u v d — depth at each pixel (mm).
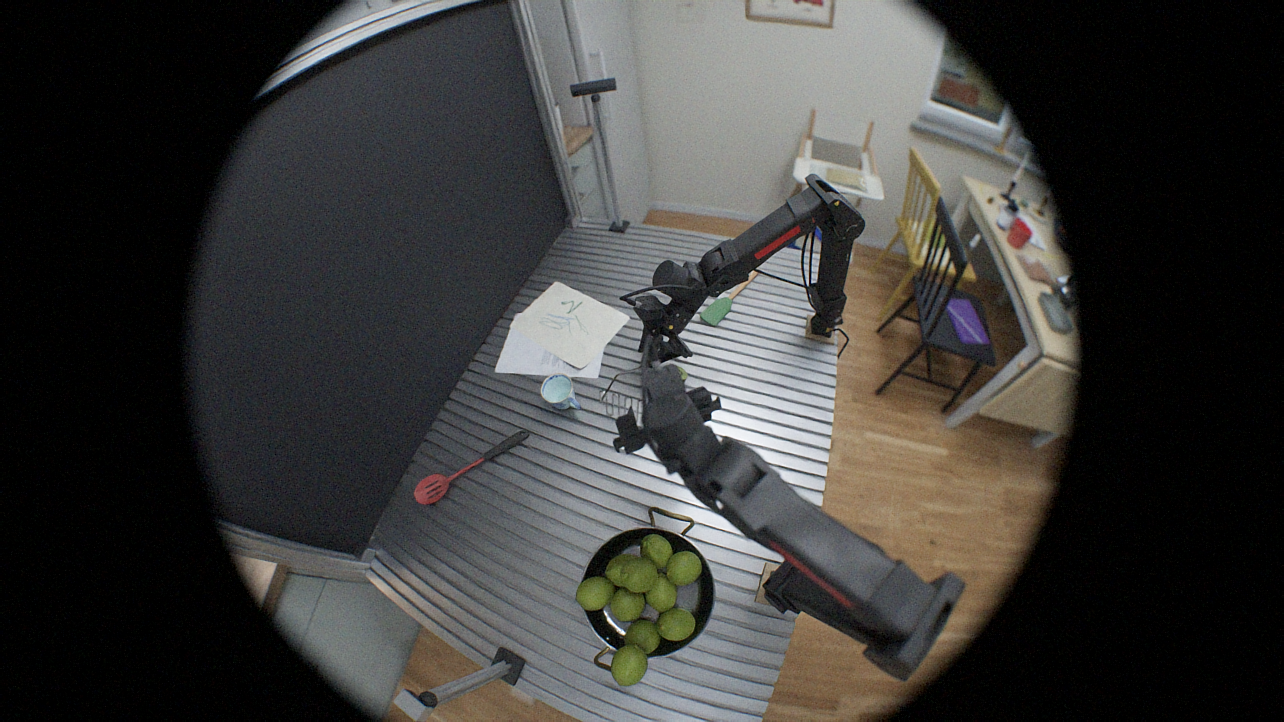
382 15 371
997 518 1010
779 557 579
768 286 964
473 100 686
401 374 721
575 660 513
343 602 704
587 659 521
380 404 676
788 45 1309
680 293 642
